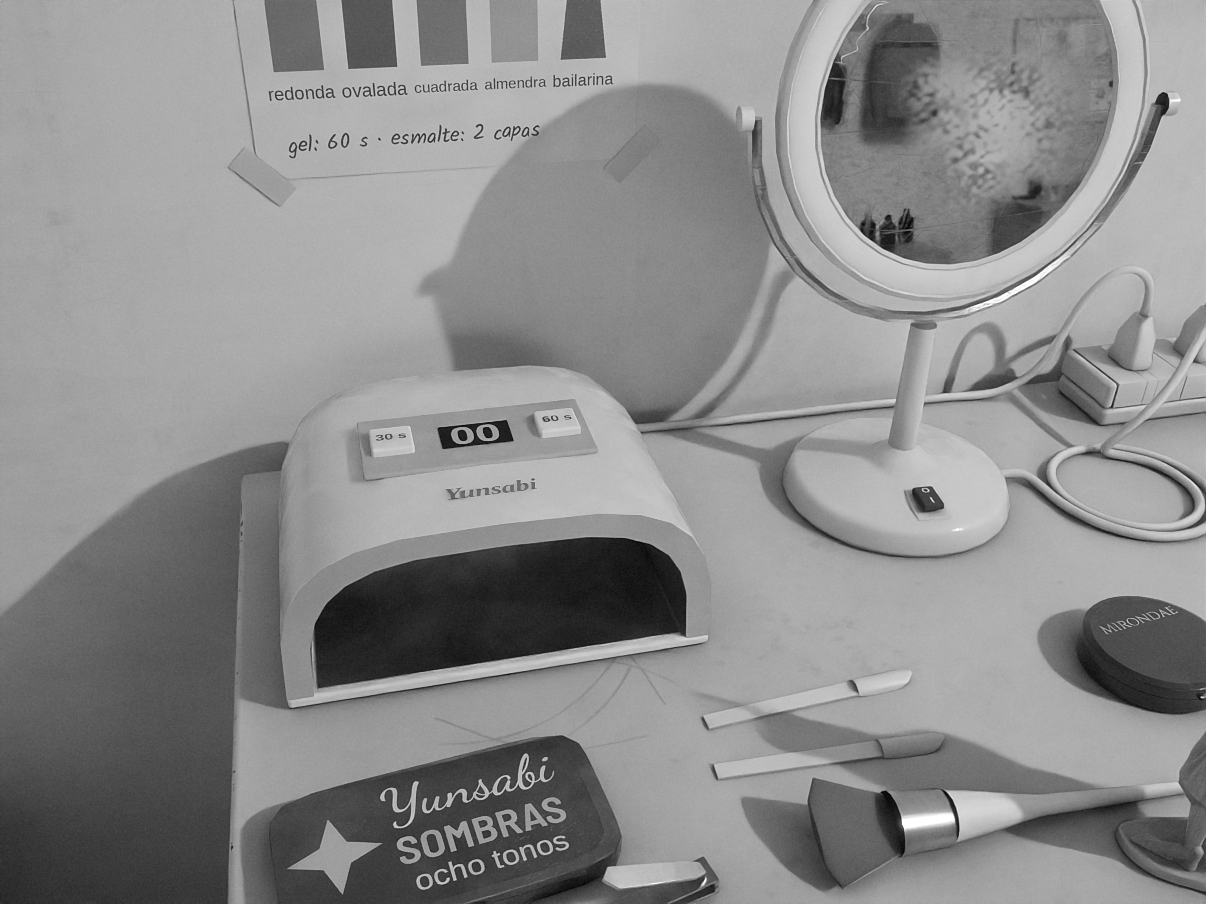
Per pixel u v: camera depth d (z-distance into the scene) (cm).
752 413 74.6
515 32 61.2
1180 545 64.1
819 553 63.0
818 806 45.6
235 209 62.6
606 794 48.5
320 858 44.0
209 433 69.2
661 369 74.5
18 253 61.0
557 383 60.8
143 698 78.4
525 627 56.1
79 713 77.7
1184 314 82.8
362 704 52.7
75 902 86.8
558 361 72.4
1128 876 45.5
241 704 52.6
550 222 67.4
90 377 65.5
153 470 69.6
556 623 56.4
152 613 74.9
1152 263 79.7
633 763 50.0
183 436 68.9
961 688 54.2
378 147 62.6
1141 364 74.6
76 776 80.5
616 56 63.1
